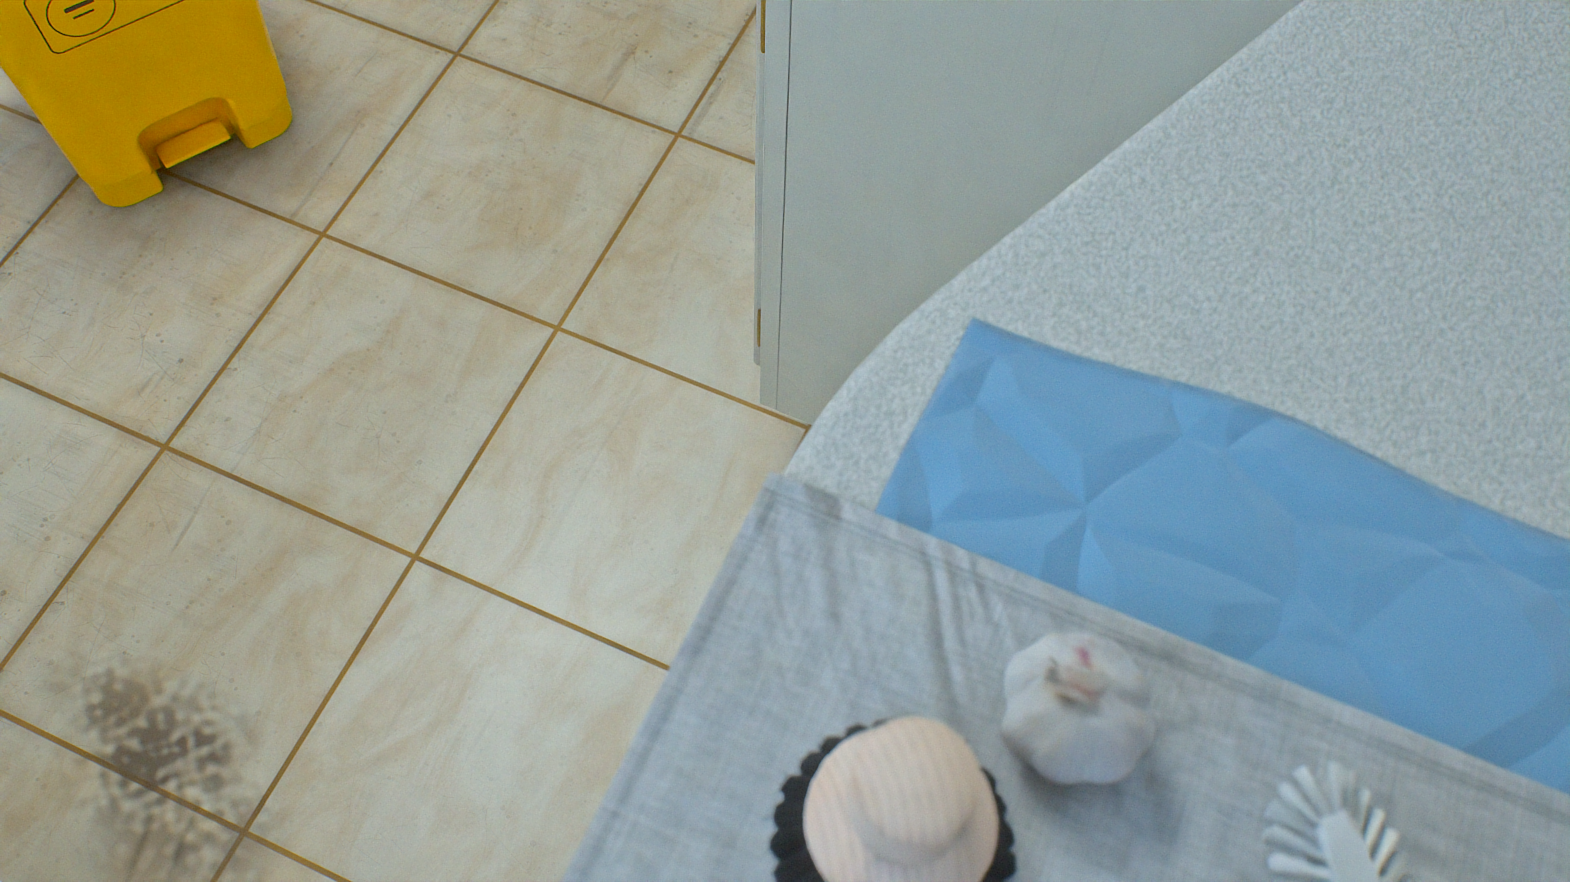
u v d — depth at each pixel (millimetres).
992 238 1070
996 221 1052
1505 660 511
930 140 1010
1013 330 574
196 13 1514
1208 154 618
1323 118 629
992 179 1016
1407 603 520
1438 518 536
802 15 961
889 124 1014
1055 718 456
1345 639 513
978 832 441
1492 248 597
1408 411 559
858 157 1058
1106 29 863
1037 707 461
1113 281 586
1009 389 559
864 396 558
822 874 450
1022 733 463
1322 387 564
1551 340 576
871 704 497
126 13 1462
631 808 478
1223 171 614
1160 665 506
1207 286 585
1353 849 435
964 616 513
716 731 491
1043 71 912
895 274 1159
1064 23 873
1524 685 506
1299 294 584
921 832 400
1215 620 516
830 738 488
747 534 527
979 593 517
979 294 581
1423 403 561
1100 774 459
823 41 973
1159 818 480
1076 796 483
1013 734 466
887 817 401
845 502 534
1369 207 606
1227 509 537
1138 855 474
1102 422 553
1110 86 899
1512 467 548
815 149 1071
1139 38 858
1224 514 536
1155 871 472
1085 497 538
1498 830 480
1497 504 541
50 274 1632
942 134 1000
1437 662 510
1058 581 522
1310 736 495
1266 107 631
